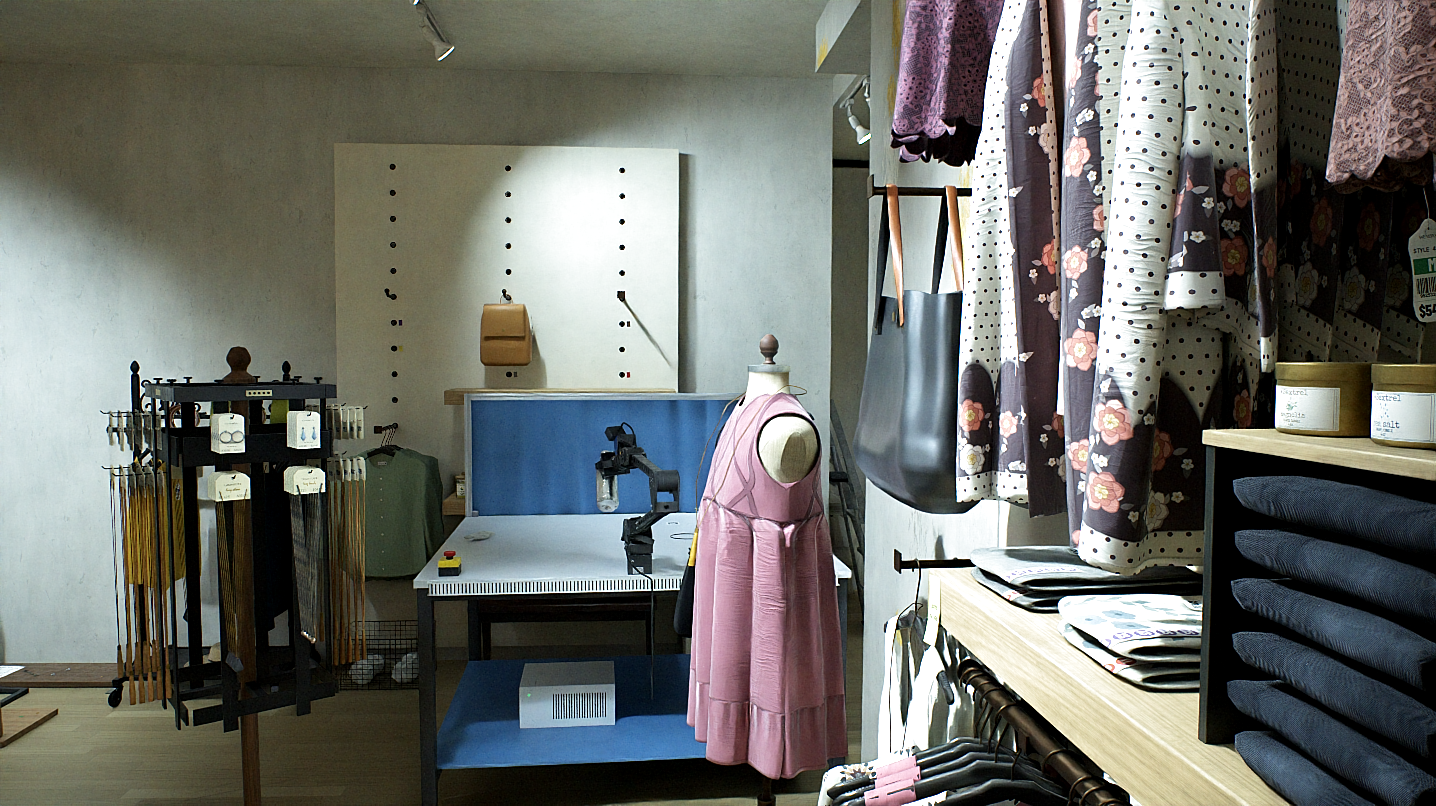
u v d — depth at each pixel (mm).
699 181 5129
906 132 1690
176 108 4879
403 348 4967
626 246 5036
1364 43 678
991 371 1322
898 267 1640
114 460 4951
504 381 5021
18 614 4950
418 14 4179
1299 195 886
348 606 2574
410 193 4927
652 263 5052
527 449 4475
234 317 4963
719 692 2072
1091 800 968
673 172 5035
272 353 4990
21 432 4902
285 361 4644
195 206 4915
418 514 4746
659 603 5156
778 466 2050
